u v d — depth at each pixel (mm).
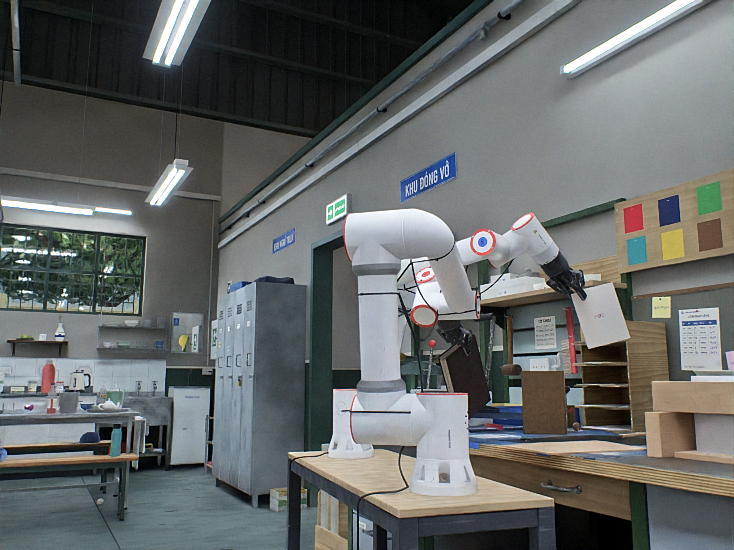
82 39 7915
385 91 4449
